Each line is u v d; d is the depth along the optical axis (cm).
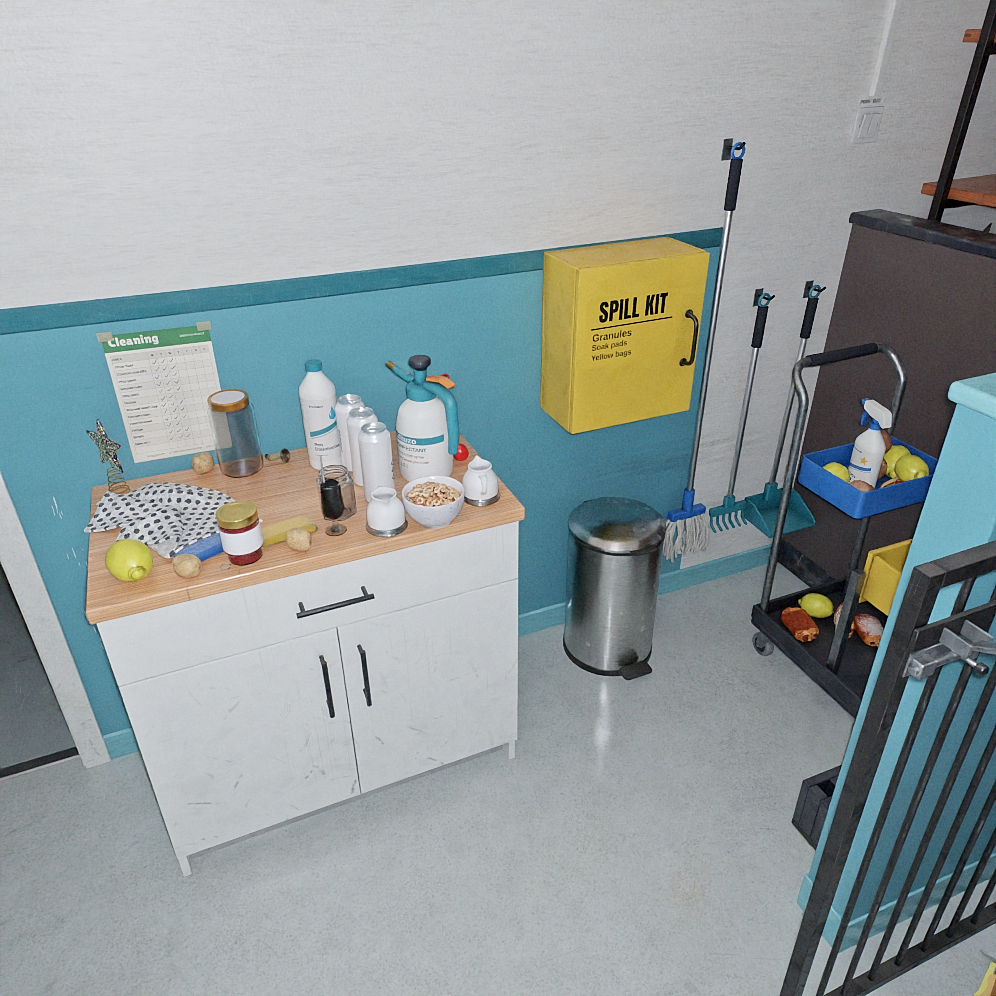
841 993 152.8
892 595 191.9
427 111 166.2
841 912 162.8
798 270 226.1
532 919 173.0
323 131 160.3
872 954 166.7
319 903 176.7
